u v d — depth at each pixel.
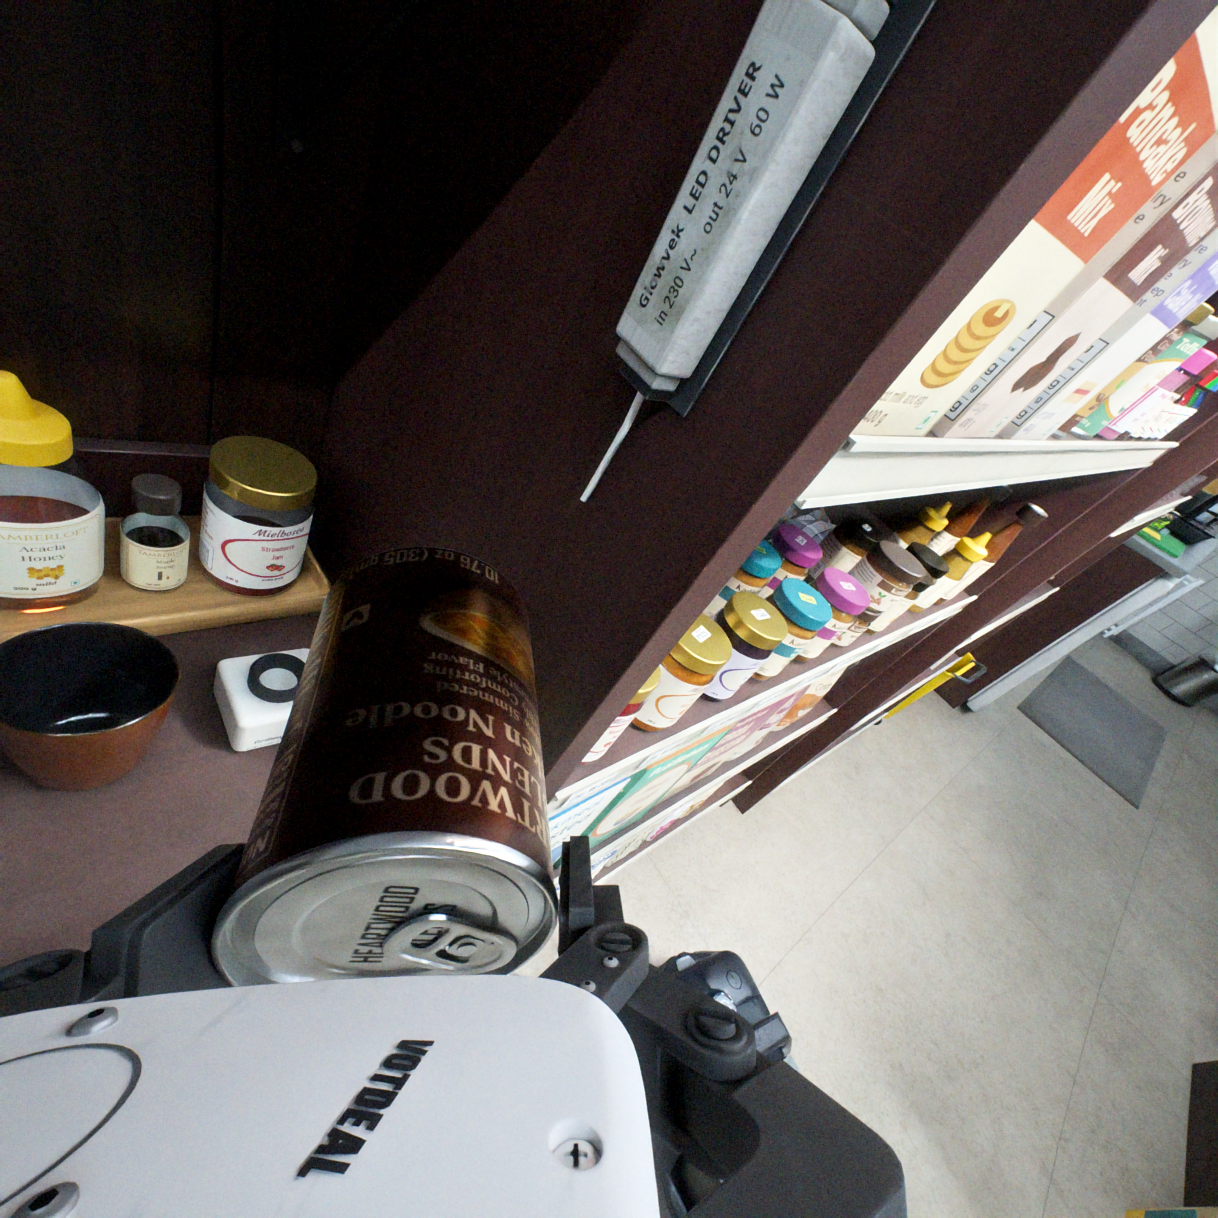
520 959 0.173
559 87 0.347
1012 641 2.761
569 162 0.350
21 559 0.428
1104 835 2.758
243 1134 0.068
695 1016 0.107
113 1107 0.073
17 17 0.364
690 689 0.582
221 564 0.519
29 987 0.113
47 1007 0.107
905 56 0.239
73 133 0.397
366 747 0.149
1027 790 2.742
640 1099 0.079
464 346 0.439
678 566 0.341
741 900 1.685
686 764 0.905
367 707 0.159
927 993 1.770
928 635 1.425
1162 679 4.329
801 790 2.093
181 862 0.404
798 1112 0.093
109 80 0.391
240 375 0.533
